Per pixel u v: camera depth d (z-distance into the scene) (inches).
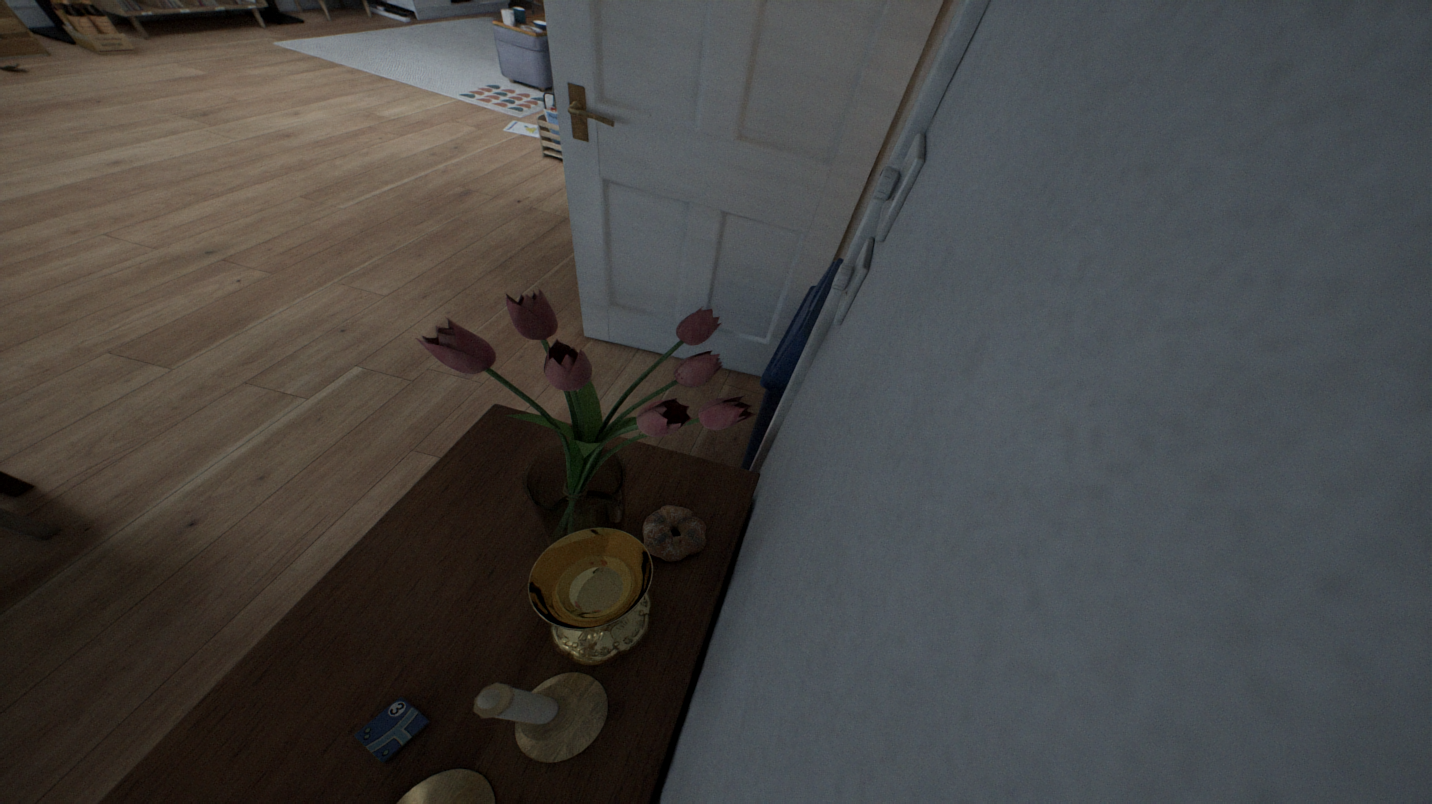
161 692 38.78
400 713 18.93
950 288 7.24
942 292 7.57
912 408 6.82
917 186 14.46
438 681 20.19
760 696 9.15
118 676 38.84
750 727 8.99
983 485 4.13
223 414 55.62
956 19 14.95
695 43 43.66
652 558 25.88
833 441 11.90
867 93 44.75
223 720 17.94
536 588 17.09
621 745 20.12
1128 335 3.09
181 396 55.95
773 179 52.59
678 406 16.76
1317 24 2.58
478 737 19.26
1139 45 4.40
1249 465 2.06
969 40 15.11
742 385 78.74
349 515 51.22
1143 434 2.67
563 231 97.73
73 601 41.36
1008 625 3.15
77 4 99.51
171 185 80.36
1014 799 2.58
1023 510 3.46
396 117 114.86
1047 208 4.99
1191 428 2.39
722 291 67.25
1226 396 2.28
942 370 6.22
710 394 75.67
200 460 51.59
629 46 44.48
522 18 136.68
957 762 3.12
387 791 17.65
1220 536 2.06
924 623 4.21
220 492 49.89
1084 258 3.94
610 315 73.07
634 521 27.10
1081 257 3.99
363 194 90.85
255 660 19.31
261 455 53.42
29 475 47.03
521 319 17.28
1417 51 2.03
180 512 47.81
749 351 75.92
